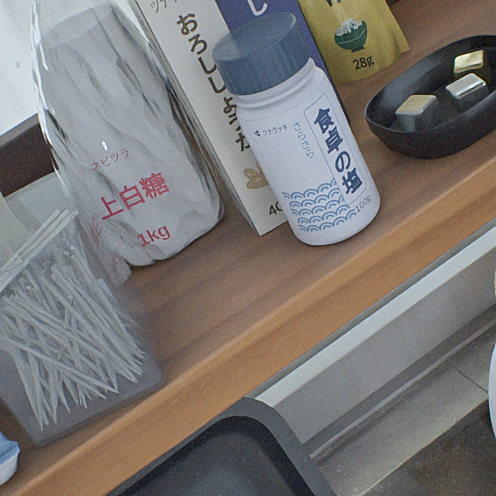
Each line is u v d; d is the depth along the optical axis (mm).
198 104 476
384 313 839
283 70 435
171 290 510
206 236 539
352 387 832
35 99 2035
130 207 514
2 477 437
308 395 816
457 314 854
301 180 460
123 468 451
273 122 445
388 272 477
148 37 487
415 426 813
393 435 815
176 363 458
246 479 760
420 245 480
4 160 610
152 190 503
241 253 510
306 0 591
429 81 554
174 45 462
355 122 570
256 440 760
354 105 587
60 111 496
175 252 535
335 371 820
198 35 463
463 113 485
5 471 436
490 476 836
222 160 492
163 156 505
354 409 851
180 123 516
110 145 499
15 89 1989
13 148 610
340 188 464
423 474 803
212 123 482
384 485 788
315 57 548
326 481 754
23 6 2021
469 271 844
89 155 502
